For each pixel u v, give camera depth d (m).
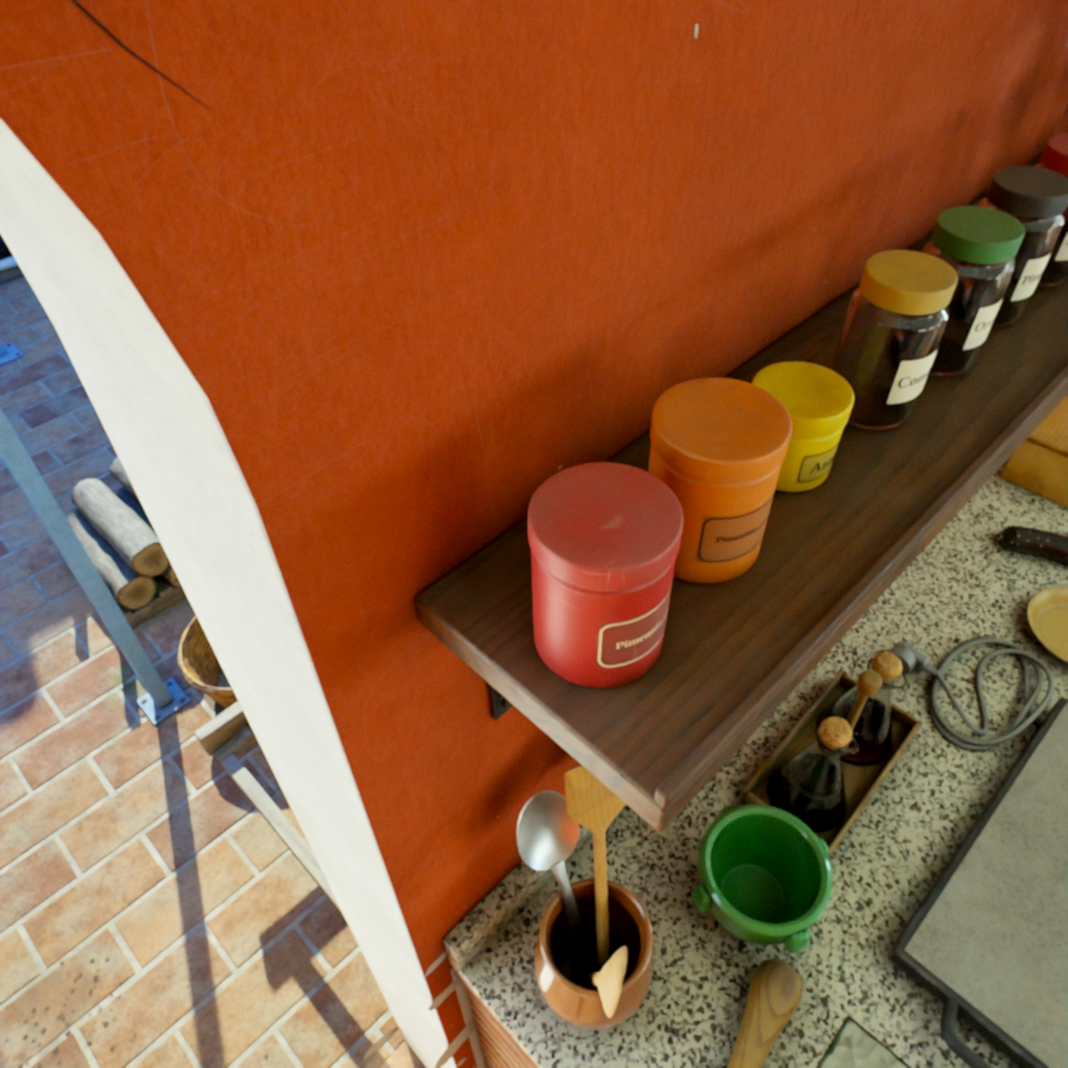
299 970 1.715
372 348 0.373
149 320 0.304
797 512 0.535
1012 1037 0.779
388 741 0.559
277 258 0.317
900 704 1.068
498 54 0.342
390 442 0.413
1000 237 0.560
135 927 1.779
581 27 0.366
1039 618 1.155
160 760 2.055
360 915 0.982
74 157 0.251
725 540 0.466
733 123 0.482
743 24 0.444
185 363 0.313
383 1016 1.655
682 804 0.414
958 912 0.857
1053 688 1.049
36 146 0.243
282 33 0.276
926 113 0.661
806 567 0.502
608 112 0.404
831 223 0.639
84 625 2.351
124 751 2.072
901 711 1.025
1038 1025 0.785
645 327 0.526
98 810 1.965
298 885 1.835
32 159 0.246
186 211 0.283
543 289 0.437
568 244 0.433
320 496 0.397
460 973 0.858
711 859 0.871
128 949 1.750
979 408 0.606
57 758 2.061
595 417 0.538
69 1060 1.609
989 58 0.693
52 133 0.244
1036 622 1.150
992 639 1.123
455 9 0.317
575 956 0.812
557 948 0.837
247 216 0.300
